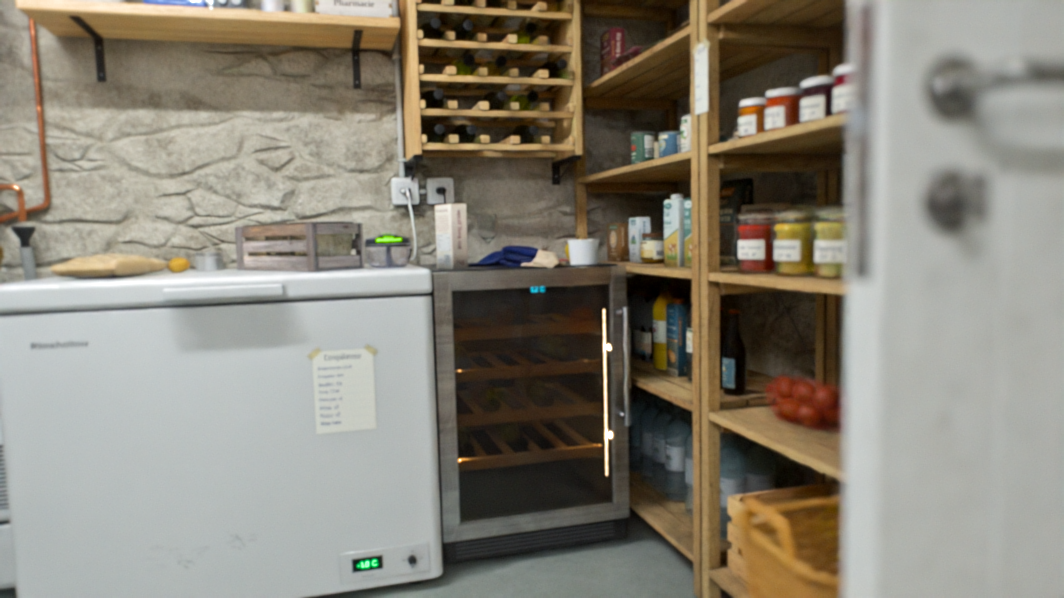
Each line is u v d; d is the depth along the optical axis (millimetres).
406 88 2391
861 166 591
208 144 2348
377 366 1887
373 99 2475
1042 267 616
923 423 600
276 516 1848
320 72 2422
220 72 2340
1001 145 596
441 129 2248
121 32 2185
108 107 2262
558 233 2693
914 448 600
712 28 1717
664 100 2679
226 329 1780
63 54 2218
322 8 2179
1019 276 611
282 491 1847
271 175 2407
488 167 2602
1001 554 631
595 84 2415
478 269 2073
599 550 2193
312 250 1908
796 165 1790
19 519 1692
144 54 2277
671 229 2087
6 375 1661
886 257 578
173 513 1781
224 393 1791
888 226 576
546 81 2379
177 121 2318
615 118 2717
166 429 1762
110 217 2288
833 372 1892
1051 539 643
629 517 2440
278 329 1813
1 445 1949
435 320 1991
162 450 1763
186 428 1774
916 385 595
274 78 2385
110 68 2255
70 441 1707
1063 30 601
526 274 2050
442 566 1998
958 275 596
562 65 2336
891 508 599
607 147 2718
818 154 1805
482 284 2018
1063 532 645
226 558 1824
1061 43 601
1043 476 635
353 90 2456
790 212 1538
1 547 1967
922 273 588
